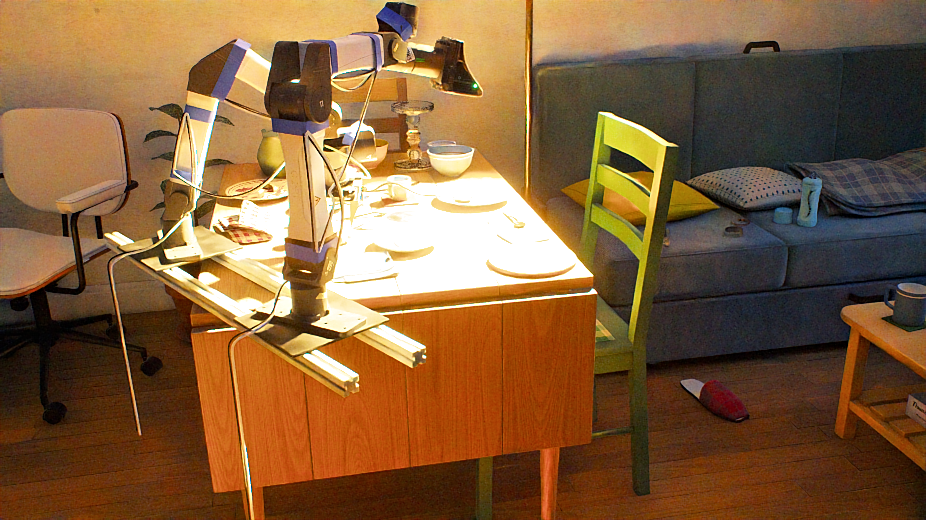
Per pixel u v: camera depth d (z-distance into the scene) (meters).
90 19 3.057
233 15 3.143
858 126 3.543
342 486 2.347
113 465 2.465
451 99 3.409
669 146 1.944
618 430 2.204
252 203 2.138
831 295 2.906
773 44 3.462
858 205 3.012
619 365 2.132
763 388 2.797
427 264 1.834
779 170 3.531
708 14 3.493
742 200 3.037
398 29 1.578
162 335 3.253
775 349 3.048
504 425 1.809
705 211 2.986
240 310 1.559
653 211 2.001
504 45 3.375
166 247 1.829
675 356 2.871
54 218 3.275
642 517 2.200
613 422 2.621
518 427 1.818
